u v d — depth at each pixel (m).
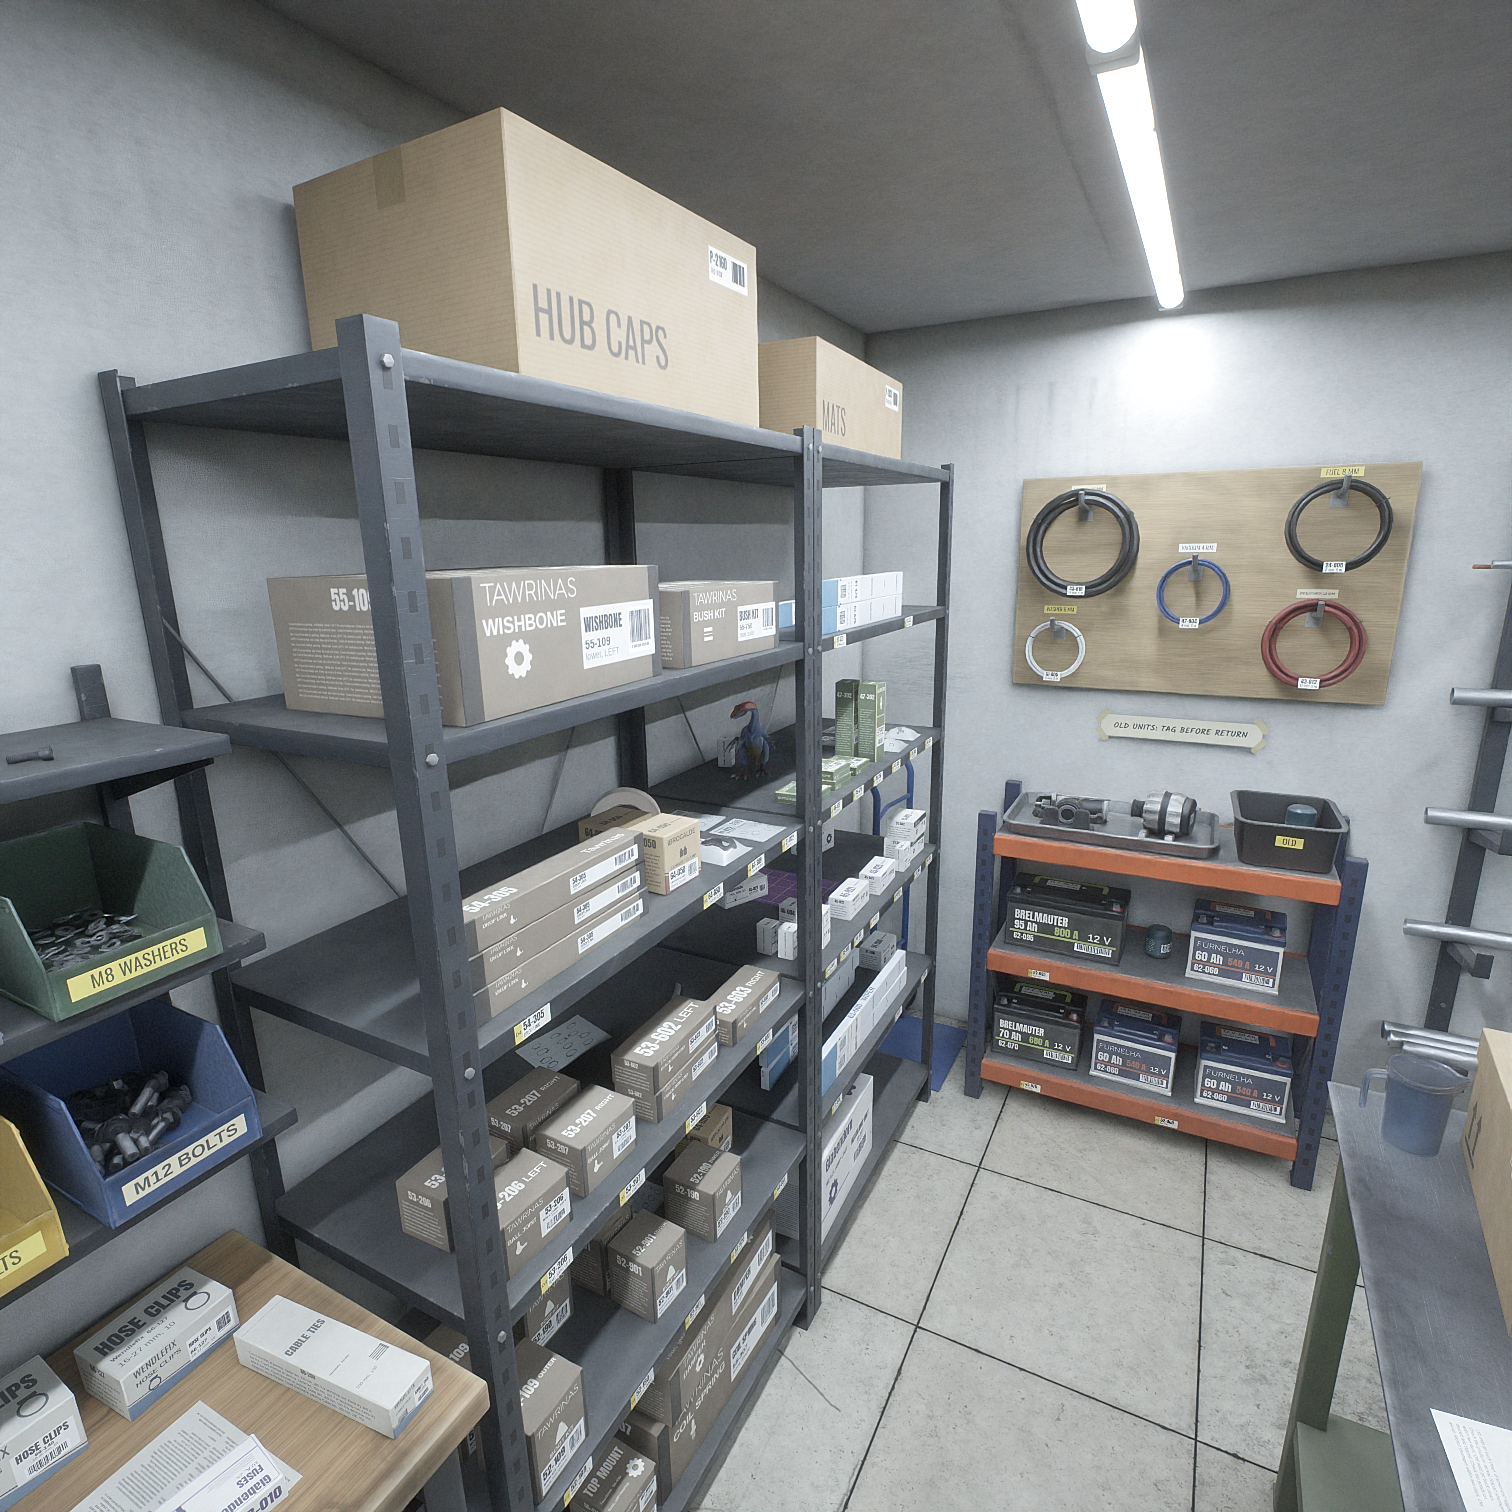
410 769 0.842
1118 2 1.021
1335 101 1.358
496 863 1.523
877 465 1.858
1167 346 2.483
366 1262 1.125
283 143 1.109
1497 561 2.161
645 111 1.363
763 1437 1.770
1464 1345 0.973
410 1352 0.996
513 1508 1.088
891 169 1.597
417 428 1.105
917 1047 3.124
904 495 2.947
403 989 1.092
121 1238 1.068
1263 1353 1.925
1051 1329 2.000
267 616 1.158
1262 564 2.456
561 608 1.044
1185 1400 1.824
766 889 2.270
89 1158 0.785
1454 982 2.445
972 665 2.970
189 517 1.057
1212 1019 2.858
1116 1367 1.903
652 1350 1.406
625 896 1.245
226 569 1.103
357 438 0.773
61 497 0.936
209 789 1.113
